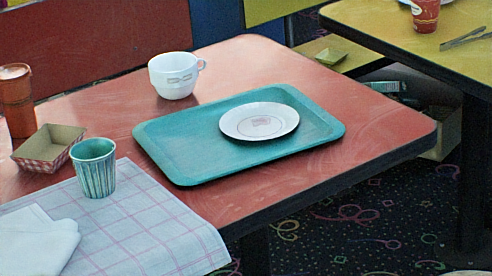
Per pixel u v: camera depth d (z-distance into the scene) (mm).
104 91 2351
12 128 2159
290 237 3040
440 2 2461
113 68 2817
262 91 2238
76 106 2291
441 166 3339
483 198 2795
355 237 3009
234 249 3009
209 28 3930
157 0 2821
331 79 2300
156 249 1729
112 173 1897
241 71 2385
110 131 2162
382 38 2490
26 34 2621
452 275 2073
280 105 2165
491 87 2190
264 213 1830
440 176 3282
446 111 3514
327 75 2322
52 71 2706
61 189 1953
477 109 2644
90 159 1848
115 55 2805
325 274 2856
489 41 2415
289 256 2951
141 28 2824
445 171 3308
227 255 1761
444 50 2387
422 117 2093
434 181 3257
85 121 2217
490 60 2317
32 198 1932
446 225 3024
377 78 3745
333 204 3186
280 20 4134
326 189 1904
